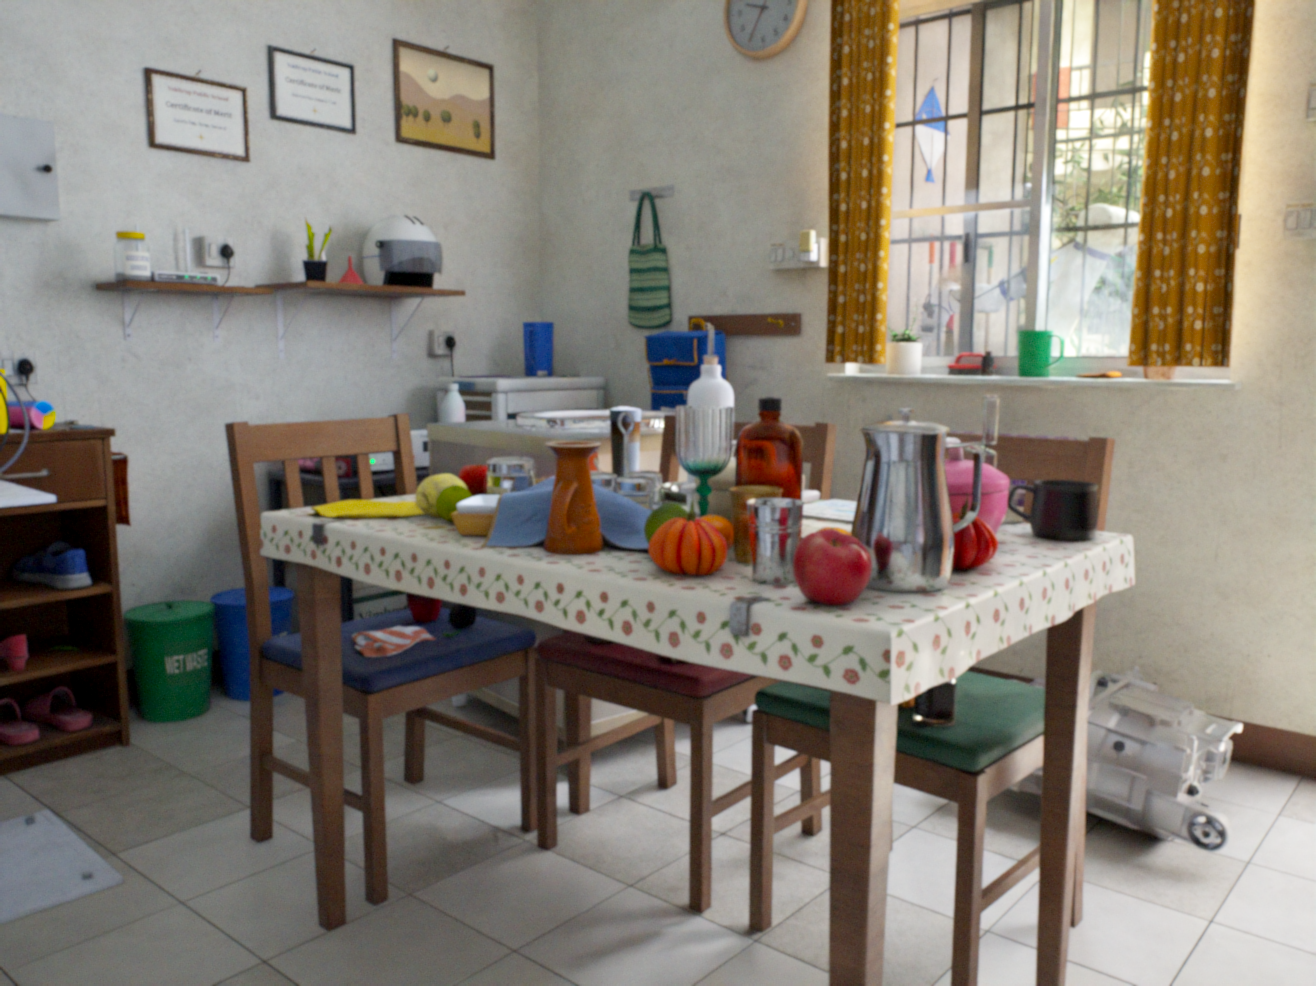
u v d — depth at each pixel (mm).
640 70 3769
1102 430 2858
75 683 2959
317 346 3482
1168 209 2577
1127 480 2829
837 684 1098
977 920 1622
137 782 2563
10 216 2718
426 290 3430
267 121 3284
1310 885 2087
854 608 1151
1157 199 2590
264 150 3284
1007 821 2367
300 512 1823
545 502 1554
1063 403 2919
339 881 1912
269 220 3317
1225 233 2532
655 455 2657
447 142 3797
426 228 3457
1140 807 2213
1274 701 2652
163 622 2911
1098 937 1898
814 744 1790
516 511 1552
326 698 1852
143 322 3052
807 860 2181
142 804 2438
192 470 3199
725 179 3577
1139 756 2227
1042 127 2973
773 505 1317
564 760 2245
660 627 1248
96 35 2891
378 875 1992
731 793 2038
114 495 2801
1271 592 2633
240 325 3275
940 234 3207
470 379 3643
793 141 3392
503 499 1559
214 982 1752
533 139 4113
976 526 1344
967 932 1615
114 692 2791
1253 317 2600
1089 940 1888
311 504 3516
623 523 1555
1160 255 2597
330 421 2323
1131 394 2801
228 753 2750
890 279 3329
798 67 3354
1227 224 2544
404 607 3373
